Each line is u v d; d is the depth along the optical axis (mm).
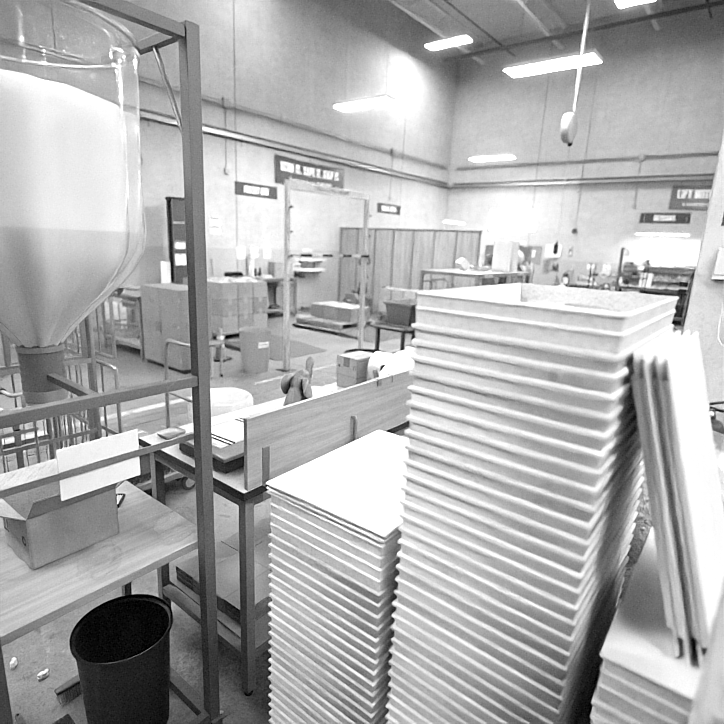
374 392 2186
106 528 1626
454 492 876
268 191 11254
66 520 1518
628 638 787
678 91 12812
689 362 832
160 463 2130
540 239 15554
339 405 2010
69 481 1289
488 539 845
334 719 1186
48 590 1391
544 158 15099
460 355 831
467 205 16873
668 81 12908
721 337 2532
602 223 14396
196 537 1666
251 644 1899
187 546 1621
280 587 1238
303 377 2395
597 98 13971
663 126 13127
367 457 1343
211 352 6148
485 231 16624
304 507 1131
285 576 1211
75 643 1674
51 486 1665
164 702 1778
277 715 1340
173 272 9517
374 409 2210
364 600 1057
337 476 1227
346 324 9670
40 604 1338
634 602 870
